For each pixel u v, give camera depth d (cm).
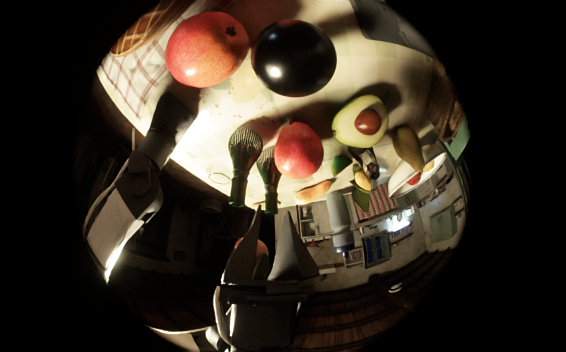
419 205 126.2
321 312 88.0
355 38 5.7
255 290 5.9
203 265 258.6
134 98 8.6
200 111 14.3
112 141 78.1
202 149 20.9
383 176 32.1
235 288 5.6
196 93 11.9
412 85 7.0
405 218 165.0
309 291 6.5
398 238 152.8
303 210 278.1
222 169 26.6
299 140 13.5
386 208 172.0
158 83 8.8
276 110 15.2
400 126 14.4
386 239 168.7
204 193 234.3
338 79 10.9
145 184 9.7
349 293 127.5
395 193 29.2
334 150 21.8
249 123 16.9
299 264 8.3
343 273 178.7
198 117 15.1
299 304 6.9
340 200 35.3
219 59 5.1
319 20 5.1
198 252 291.2
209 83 6.9
